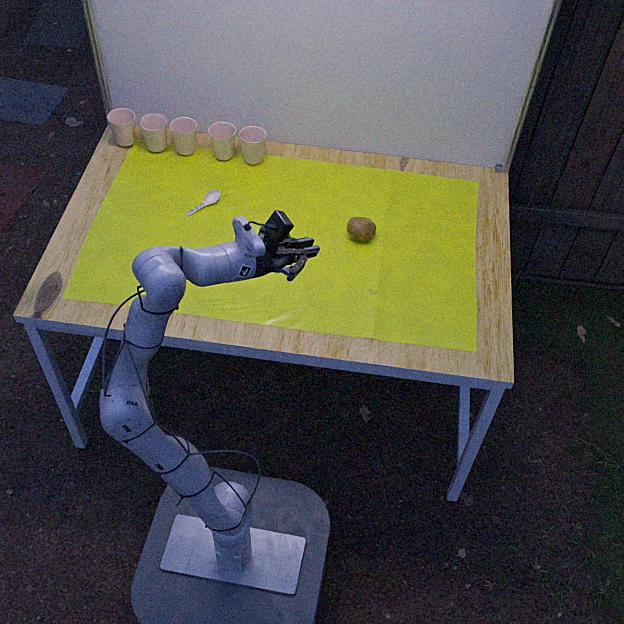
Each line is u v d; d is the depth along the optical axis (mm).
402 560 2304
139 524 2339
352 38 2073
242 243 1359
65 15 4072
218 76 2225
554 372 2762
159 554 1979
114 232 2108
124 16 2115
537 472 2508
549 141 2496
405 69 2125
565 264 2798
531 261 2937
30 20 4032
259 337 1906
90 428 2538
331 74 2169
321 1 2002
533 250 2890
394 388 2689
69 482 2415
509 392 2699
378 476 2470
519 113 2166
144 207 2175
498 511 2416
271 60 2160
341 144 2357
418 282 2042
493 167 2348
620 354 2823
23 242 3046
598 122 2420
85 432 2528
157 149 2301
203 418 2580
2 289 2892
